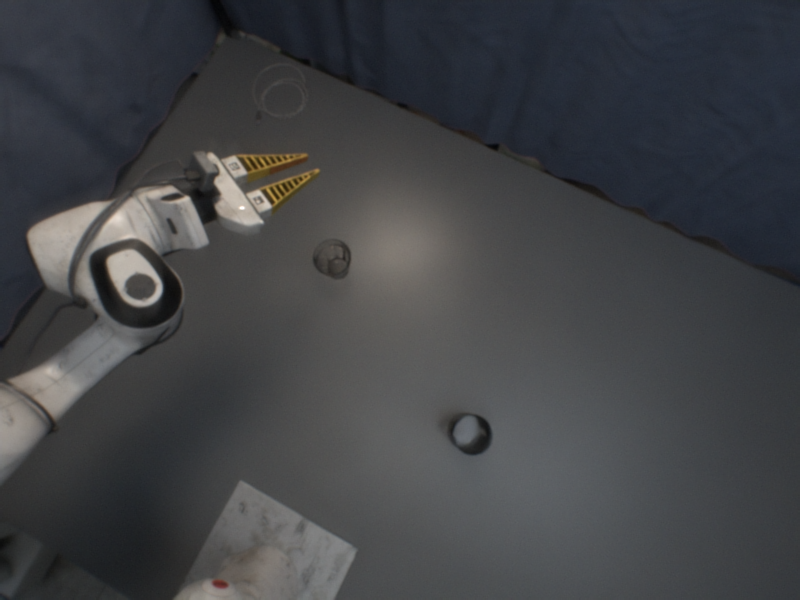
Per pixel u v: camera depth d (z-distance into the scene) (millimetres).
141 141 1119
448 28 858
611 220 1073
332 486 943
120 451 962
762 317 1016
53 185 956
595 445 957
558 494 935
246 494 932
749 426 963
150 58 1045
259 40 1725
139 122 1093
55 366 548
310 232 1072
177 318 580
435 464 951
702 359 996
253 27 1171
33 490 946
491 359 1000
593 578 899
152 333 554
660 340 1006
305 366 1000
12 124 825
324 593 890
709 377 987
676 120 803
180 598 570
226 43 1196
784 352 998
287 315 1027
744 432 960
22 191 910
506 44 829
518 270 1046
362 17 947
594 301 1028
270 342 1013
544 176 1100
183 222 528
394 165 1111
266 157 676
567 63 807
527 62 852
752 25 613
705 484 937
